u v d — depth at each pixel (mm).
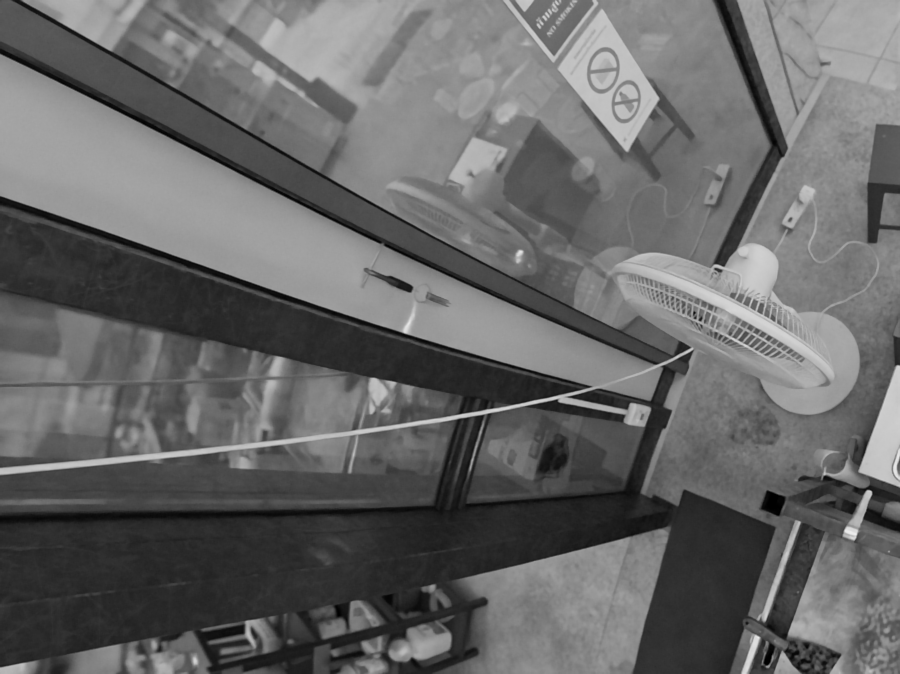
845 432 1922
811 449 1913
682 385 1967
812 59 2063
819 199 2101
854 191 2104
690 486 1893
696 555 1840
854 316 2003
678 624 1787
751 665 1042
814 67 2120
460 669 1727
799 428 1928
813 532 1104
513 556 960
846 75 2227
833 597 1058
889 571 1057
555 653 1760
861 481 1506
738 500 1881
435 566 710
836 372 1929
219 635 693
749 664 1032
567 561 1838
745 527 1858
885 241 2059
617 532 1462
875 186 1640
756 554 1839
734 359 1055
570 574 1827
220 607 261
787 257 2055
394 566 603
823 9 2322
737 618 1793
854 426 1926
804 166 2133
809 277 2037
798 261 2051
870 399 1943
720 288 1008
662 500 1879
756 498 1882
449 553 747
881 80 2216
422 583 676
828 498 1878
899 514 1265
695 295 814
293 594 386
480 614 1785
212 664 487
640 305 944
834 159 2137
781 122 2054
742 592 1812
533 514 1148
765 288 1091
